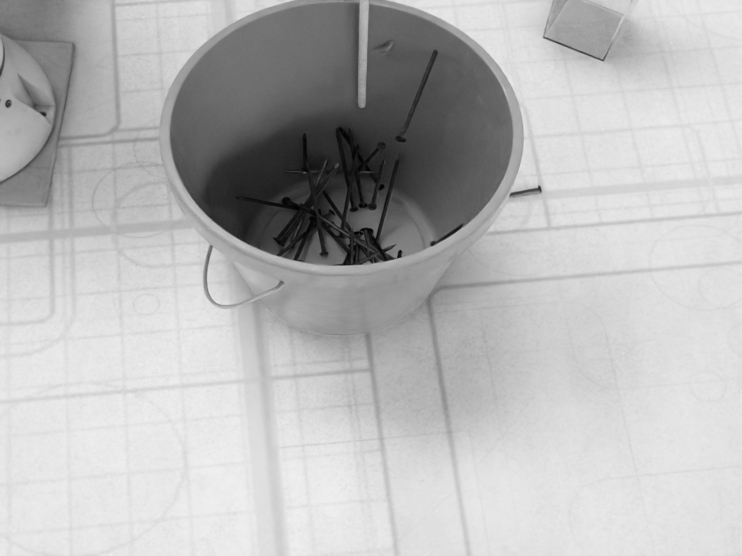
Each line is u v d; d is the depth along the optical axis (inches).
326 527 38.90
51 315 41.69
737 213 43.82
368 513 39.11
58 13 46.80
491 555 38.63
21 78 42.26
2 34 43.91
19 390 40.57
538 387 40.97
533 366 41.27
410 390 40.84
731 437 40.38
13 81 41.55
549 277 42.64
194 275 42.41
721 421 40.60
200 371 40.97
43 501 39.06
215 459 39.73
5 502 39.02
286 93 38.11
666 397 40.91
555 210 43.73
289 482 39.47
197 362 41.09
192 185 34.54
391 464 39.78
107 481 39.37
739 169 44.57
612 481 39.69
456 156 38.44
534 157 44.60
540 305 42.20
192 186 34.48
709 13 47.39
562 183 44.18
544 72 46.13
